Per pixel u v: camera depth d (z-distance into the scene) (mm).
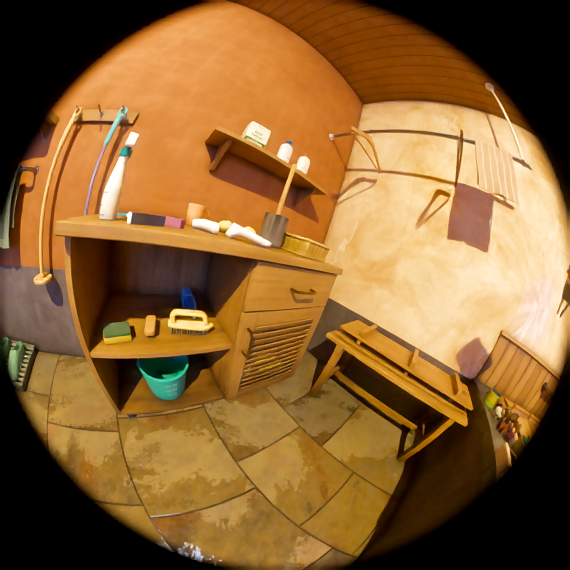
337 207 1206
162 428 381
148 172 423
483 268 465
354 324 903
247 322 512
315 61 459
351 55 345
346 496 250
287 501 238
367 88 673
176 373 607
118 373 415
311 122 756
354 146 1057
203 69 258
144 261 547
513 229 264
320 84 611
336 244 1210
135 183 406
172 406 450
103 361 287
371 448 509
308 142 820
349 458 460
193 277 733
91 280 261
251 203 793
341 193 1177
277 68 421
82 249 190
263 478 332
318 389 851
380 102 775
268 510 188
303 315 703
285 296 580
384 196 925
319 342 1267
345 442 559
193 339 481
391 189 882
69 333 310
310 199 1029
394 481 271
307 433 603
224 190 677
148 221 276
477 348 448
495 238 385
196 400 534
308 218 1085
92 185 244
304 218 1063
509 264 316
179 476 221
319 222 1170
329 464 431
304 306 680
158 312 522
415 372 521
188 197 587
